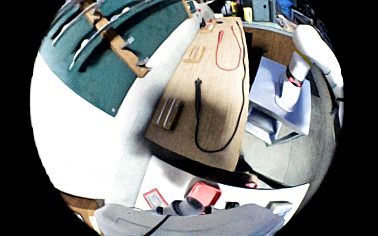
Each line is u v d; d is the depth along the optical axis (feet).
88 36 0.291
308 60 0.460
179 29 1.119
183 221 0.178
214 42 1.229
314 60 0.301
